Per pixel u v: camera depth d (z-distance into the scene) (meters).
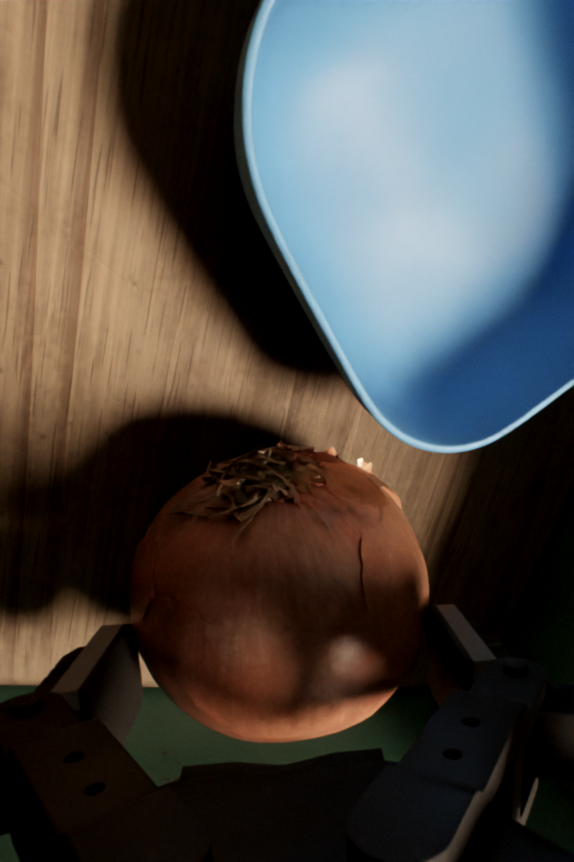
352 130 0.144
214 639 0.123
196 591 0.124
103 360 0.150
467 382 0.171
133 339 0.150
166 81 0.130
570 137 0.158
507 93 0.153
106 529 0.169
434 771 0.078
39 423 0.150
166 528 0.134
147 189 0.137
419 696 0.255
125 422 0.158
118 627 0.142
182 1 0.125
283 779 0.087
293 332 0.165
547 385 0.156
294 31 0.124
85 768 0.079
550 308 0.174
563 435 0.220
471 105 0.152
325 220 0.150
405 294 0.167
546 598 0.246
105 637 0.137
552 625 0.241
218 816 0.079
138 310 0.148
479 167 0.160
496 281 0.175
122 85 0.127
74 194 0.132
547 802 0.220
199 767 0.091
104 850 0.061
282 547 0.124
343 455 0.188
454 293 0.172
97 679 0.119
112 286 0.143
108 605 0.180
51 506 0.160
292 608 0.122
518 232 0.172
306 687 0.127
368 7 0.130
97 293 0.143
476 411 0.161
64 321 0.143
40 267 0.136
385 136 0.147
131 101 0.129
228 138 0.139
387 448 0.193
